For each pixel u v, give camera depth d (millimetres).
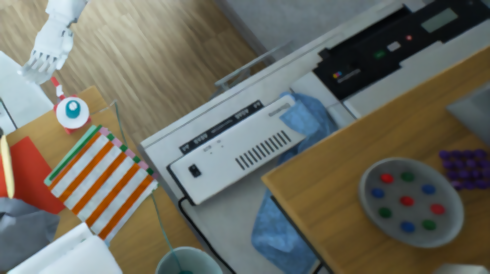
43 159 1118
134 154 1123
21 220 1022
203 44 2045
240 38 2059
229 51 2038
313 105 1148
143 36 2049
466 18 1157
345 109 1085
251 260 1085
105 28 2055
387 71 1112
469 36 1120
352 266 629
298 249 1053
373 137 684
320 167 668
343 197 656
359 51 1126
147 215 1087
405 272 630
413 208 651
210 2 2110
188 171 1072
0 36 2026
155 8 2094
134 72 1994
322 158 672
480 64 722
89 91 1178
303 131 1093
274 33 1887
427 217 648
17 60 1994
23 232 1037
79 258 796
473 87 711
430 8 1163
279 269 1082
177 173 1074
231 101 1203
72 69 1989
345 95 1089
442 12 1159
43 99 1547
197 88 1980
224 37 2058
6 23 2047
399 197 654
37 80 1019
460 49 1110
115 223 1074
